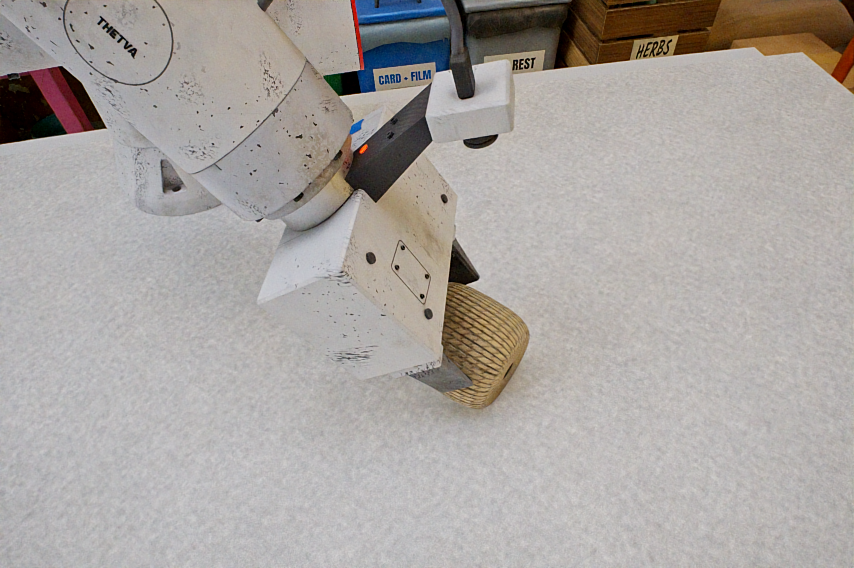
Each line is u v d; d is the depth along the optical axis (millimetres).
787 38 1347
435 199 341
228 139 228
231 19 214
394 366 299
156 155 511
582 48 1446
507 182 559
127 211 559
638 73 683
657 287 463
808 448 367
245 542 346
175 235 533
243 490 368
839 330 426
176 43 203
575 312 450
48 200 578
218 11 210
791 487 351
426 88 253
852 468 356
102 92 216
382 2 1389
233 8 215
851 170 548
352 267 249
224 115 222
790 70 675
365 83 1500
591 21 1364
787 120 607
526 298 462
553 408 396
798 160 561
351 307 261
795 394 393
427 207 328
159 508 362
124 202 569
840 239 488
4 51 283
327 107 250
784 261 474
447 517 351
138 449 390
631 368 414
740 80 664
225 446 389
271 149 235
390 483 367
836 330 426
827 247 482
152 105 215
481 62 1496
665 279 468
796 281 460
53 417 410
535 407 397
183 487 371
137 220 550
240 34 217
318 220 275
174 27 201
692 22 1337
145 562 340
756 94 643
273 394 414
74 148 638
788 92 643
